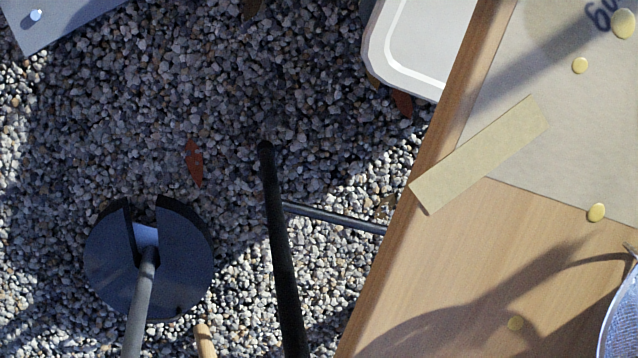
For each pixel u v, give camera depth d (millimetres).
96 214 999
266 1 917
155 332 1106
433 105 1003
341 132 1003
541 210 281
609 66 258
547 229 285
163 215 959
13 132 928
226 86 955
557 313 306
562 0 244
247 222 1043
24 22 854
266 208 785
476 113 258
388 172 1050
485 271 289
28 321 1060
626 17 249
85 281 1059
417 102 1002
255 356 1143
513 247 286
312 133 1004
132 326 817
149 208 1010
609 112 266
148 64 926
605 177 279
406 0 681
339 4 921
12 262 1011
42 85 906
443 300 292
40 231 1013
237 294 1105
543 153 270
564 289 301
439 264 284
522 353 313
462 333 302
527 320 305
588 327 313
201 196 1014
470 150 264
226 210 1029
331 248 1077
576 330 313
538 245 288
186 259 993
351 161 1038
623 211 288
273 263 663
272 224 734
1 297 1033
